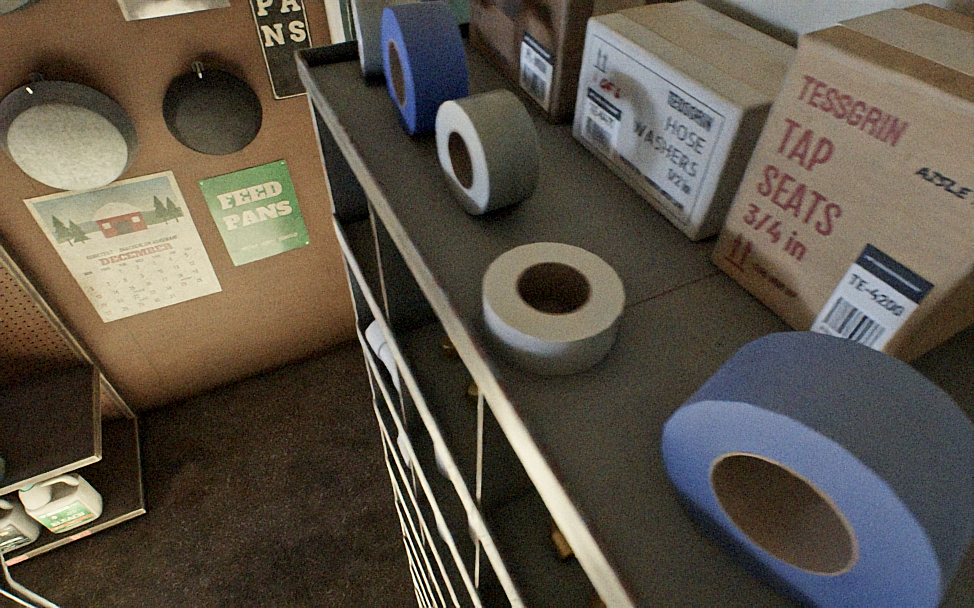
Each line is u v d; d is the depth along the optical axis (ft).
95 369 6.938
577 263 1.092
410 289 1.844
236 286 7.457
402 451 3.021
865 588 0.639
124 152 5.524
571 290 1.120
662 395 0.999
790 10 1.311
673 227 1.333
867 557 0.615
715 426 0.697
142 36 5.185
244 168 6.444
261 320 8.029
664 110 1.243
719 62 1.203
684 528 0.834
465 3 2.939
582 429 0.948
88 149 5.363
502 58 1.849
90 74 5.199
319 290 8.142
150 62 5.348
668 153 1.271
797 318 1.092
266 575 6.714
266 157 6.475
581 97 1.511
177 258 6.803
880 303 0.934
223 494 7.403
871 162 0.872
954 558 0.579
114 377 7.545
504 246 1.275
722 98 1.095
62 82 5.115
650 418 0.965
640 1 1.497
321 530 7.098
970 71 0.803
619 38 1.305
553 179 1.464
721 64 1.196
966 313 1.009
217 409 8.308
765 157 1.033
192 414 8.241
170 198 6.284
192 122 5.665
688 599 0.766
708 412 0.694
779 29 1.350
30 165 5.235
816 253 1.008
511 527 1.507
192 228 6.636
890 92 0.815
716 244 1.213
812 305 1.052
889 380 0.630
